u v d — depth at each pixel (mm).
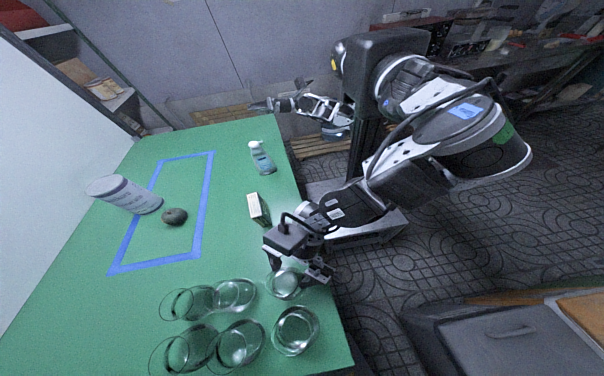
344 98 500
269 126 945
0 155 515
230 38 1271
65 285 495
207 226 572
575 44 1221
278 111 626
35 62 663
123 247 554
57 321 437
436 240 1222
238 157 795
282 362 346
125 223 617
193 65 1371
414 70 261
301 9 1203
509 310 534
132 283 478
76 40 1151
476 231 1232
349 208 213
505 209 1314
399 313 943
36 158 586
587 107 1836
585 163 1503
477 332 504
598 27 1217
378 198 205
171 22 1153
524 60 1229
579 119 1875
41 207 562
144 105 1562
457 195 1435
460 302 988
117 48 1216
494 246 1157
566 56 1263
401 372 841
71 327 425
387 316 983
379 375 843
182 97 1558
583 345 466
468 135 137
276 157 766
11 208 504
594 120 1840
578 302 522
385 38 307
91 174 730
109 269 511
